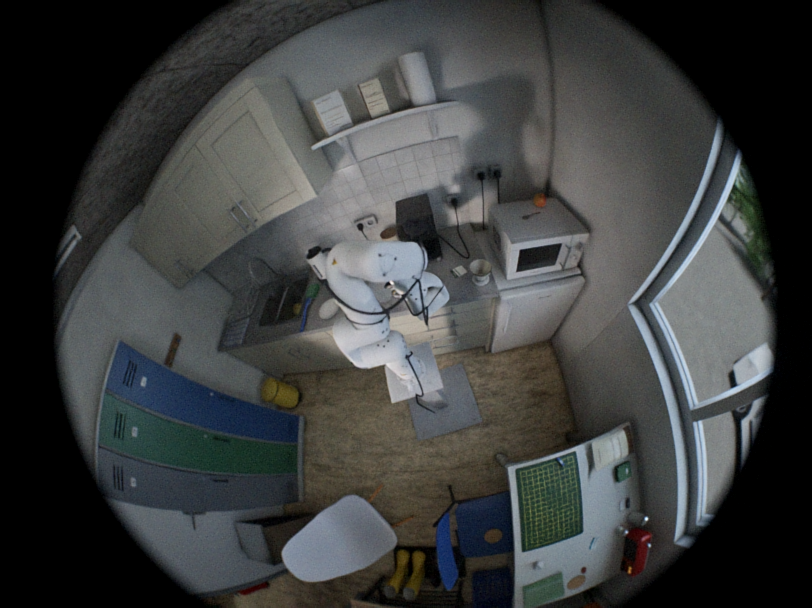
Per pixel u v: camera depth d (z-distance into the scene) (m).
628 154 0.380
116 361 0.316
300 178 0.698
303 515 1.194
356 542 0.800
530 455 1.204
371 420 1.670
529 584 0.300
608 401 0.822
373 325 0.518
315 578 0.430
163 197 0.487
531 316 1.218
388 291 1.167
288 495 1.196
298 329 1.200
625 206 0.520
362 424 1.665
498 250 1.094
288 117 0.543
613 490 0.448
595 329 0.952
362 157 0.924
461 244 1.228
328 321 1.166
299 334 1.197
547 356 1.571
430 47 0.444
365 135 0.822
